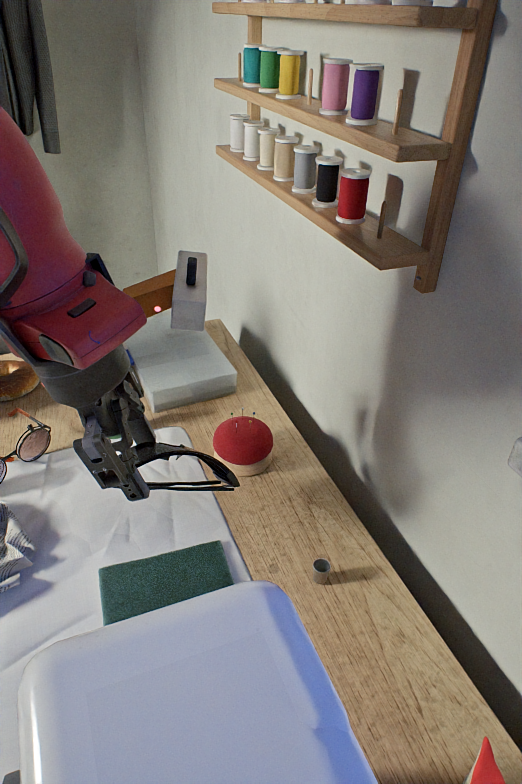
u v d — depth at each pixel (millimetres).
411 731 438
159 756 173
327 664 482
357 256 597
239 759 173
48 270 385
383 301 567
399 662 485
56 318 387
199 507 628
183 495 642
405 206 500
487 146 396
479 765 363
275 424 756
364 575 559
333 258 649
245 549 583
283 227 766
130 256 1697
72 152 1475
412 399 553
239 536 597
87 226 1598
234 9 615
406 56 456
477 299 438
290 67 560
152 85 1326
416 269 480
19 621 507
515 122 368
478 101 394
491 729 440
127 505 628
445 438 515
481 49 374
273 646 205
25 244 366
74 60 1360
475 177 413
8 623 505
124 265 1706
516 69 358
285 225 759
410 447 575
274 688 192
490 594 497
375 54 495
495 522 471
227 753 175
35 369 439
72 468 675
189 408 781
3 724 434
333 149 598
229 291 1070
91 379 441
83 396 447
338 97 490
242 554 577
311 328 747
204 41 915
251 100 622
